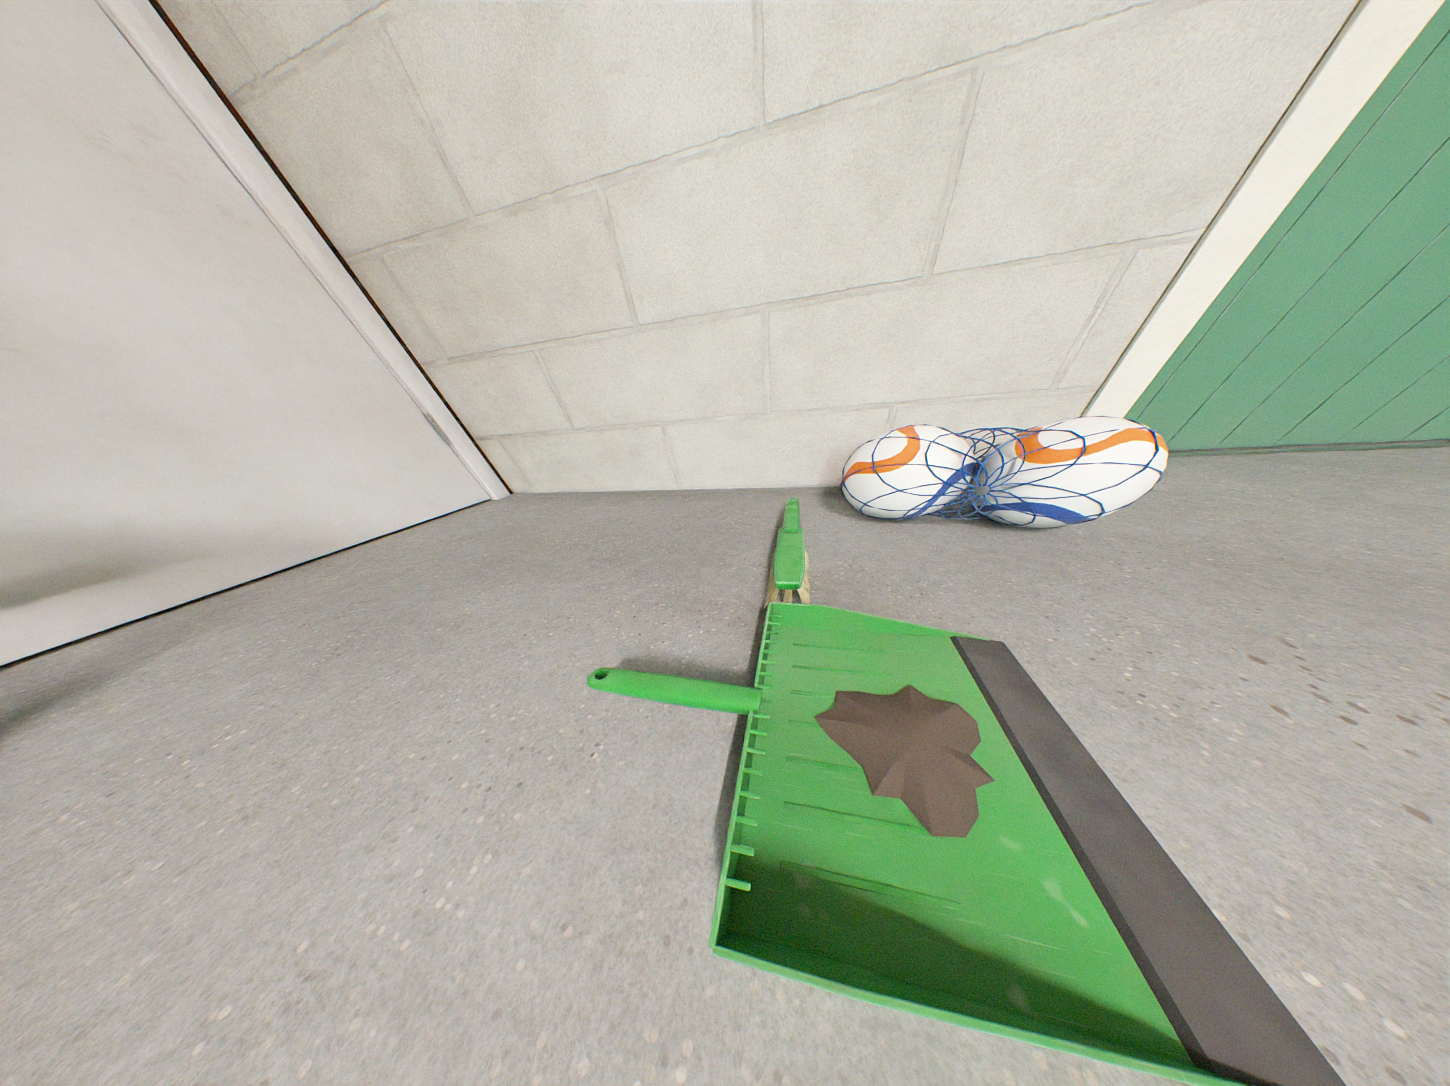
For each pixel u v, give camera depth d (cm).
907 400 59.6
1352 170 45.9
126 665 36.6
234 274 50.4
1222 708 21.2
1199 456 70.8
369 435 67.2
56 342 39.1
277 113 48.6
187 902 17.0
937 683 24.5
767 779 19.6
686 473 81.6
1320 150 33.8
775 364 59.6
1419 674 22.0
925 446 41.1
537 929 14.9
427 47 41.3
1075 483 36.1
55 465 39.6
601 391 70.3
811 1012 12.3
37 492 38.8
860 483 46.9
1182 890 14.1
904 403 60.0
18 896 17.9
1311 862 14.6
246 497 53.2
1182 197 38.1
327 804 20.8
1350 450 65.2
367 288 64.5
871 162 40.8
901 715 21.4
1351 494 47.5
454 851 17.9
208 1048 12.8
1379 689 21.4
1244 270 54.2
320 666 33.4
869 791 18.5
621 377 67.2
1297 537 38.5
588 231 51.3
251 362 52.6
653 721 24.1
